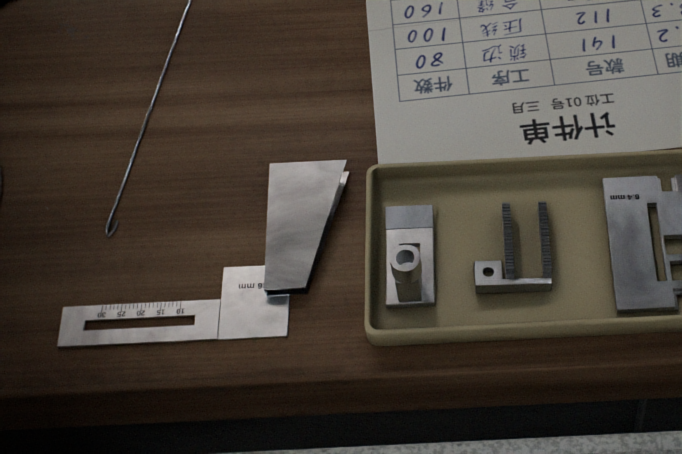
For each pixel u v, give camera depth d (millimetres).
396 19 740
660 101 702
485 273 642
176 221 669
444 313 631
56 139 701
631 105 701
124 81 722
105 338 630
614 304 630
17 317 640
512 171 672
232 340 629
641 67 715
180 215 671
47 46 738
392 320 629
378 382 621
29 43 740
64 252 660
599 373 623
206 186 680
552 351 621
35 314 641
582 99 704
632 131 691
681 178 665
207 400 631
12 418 640
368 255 635
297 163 671
